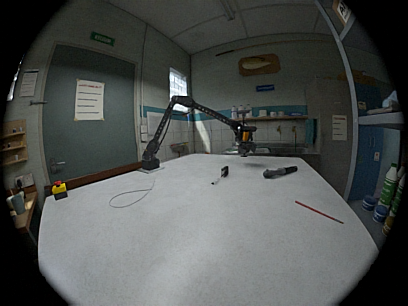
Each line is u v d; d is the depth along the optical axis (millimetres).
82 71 663
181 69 1966
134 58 1131
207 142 2297
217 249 203
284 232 214
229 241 221
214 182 549
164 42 1508
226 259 176
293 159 858
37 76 293
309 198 318
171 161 1075
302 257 137
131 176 677
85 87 730
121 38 904
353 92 225
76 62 583
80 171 755
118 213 310
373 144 651
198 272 152
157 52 1428
